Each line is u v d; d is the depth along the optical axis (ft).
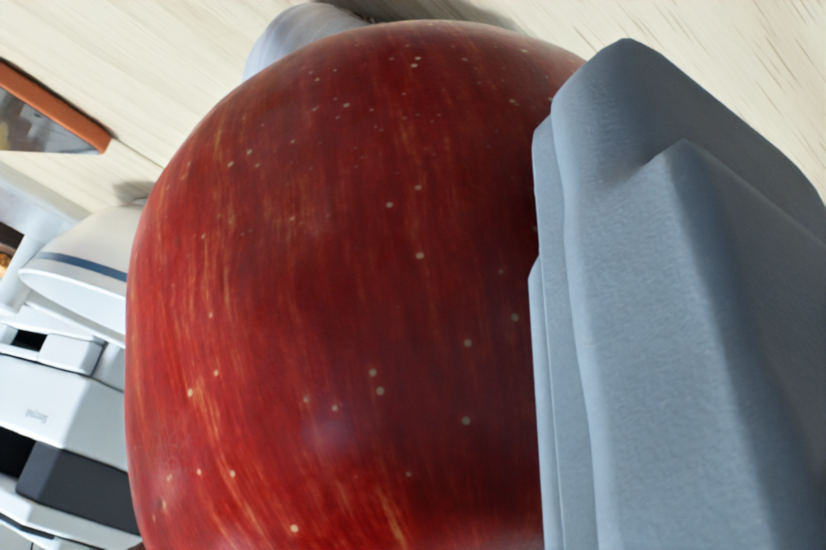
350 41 0.376
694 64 0.781
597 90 0.258
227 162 0.348
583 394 0.189
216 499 0.299
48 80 1.355
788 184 0.280
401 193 0.306
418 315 0.283
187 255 0.334
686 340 0.169
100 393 3.385
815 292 0.191
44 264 1.634
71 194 1.951
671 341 0.172
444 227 0.296
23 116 1.438
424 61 0.353
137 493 0.338
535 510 0.281
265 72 0.386
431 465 0.276
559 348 0.206
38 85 1.381
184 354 0.317
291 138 0.338
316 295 0.292
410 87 0.341
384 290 0.287
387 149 0.320
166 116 1.324
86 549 3.378
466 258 0.289
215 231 0.330
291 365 0.288
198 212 0.342
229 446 0.296
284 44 0.818
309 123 0.340
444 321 0.281
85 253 1.621
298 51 0.388
